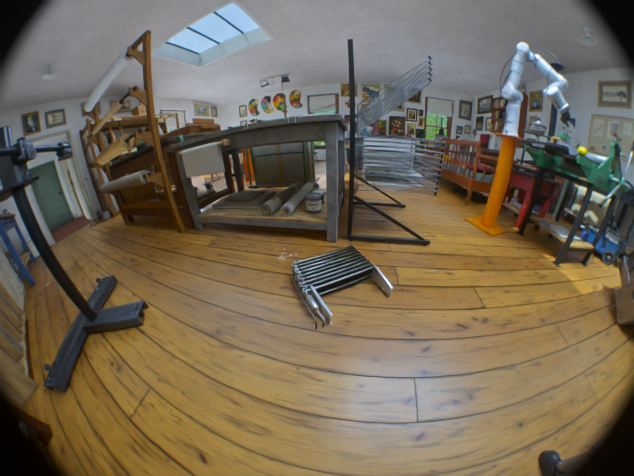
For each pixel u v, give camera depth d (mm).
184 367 445
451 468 147
